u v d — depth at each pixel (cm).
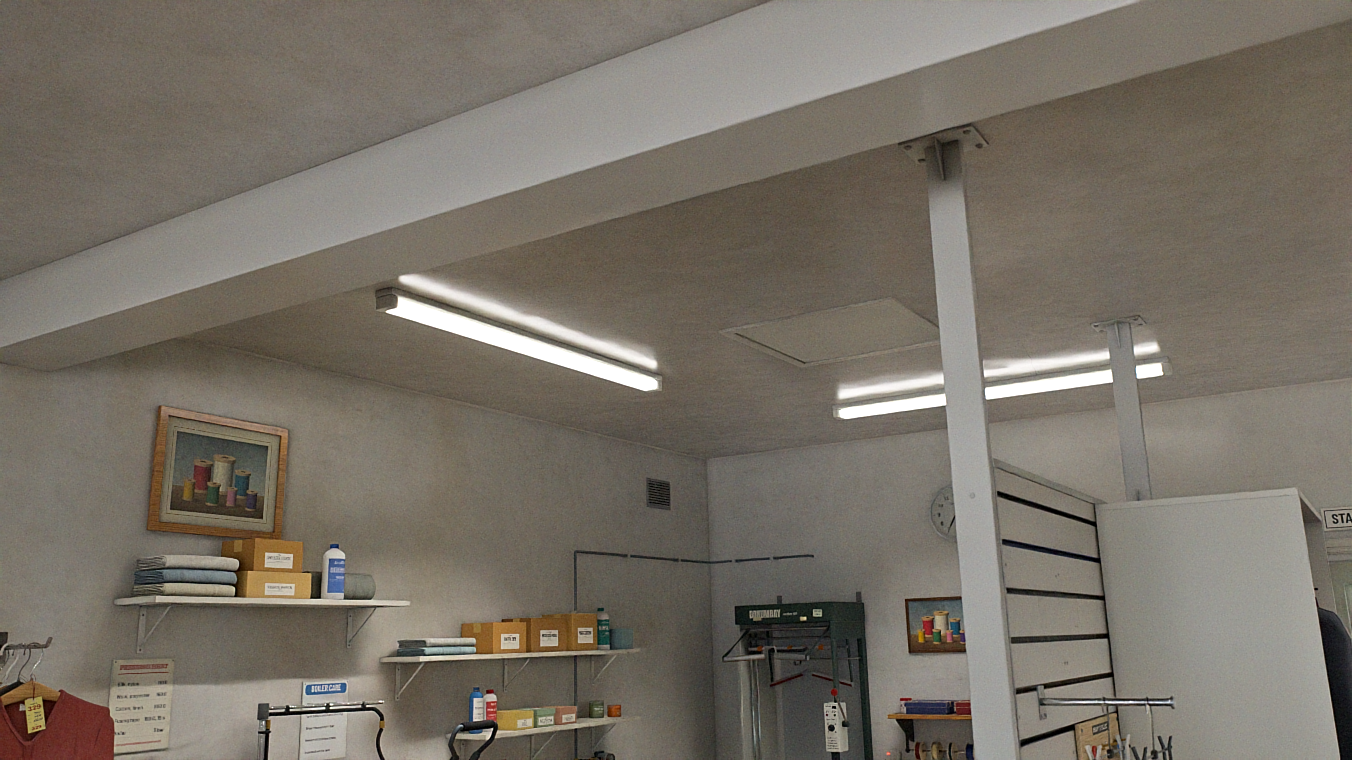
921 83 180.3
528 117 220.0
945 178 247.7
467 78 217.1
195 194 268.3
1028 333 413.6
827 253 321.4
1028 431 577.3
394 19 196.0
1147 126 245.8
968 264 241.0
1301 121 245.4
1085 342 428.8
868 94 183.5
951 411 237.0
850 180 270.5
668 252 317.1
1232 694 280.6
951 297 241.7
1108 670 293.9
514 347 390.1
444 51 207.0
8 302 320.2
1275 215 301.3
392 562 455.0
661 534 625.5
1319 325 413.5
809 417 560.1
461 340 402.3
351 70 212.8
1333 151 261.4
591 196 222.2
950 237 244.4
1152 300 376.2
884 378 479.7
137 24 195.4
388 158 240.8
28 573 333.6
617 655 574.4
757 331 399.2
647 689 592.3
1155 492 538.8
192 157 248.3
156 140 239.5
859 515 619.4
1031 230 307.5
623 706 572.3
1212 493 525.2
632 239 306.1
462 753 471.4
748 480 661.6
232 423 398.3
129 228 288.5
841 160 259.0
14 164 249.4
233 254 265.1
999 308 380.7
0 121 229.3
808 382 483.3
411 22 197.1
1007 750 218.2
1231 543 287.0
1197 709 284.2
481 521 503.2
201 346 394.8
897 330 402.8
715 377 469.5
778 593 637.4
